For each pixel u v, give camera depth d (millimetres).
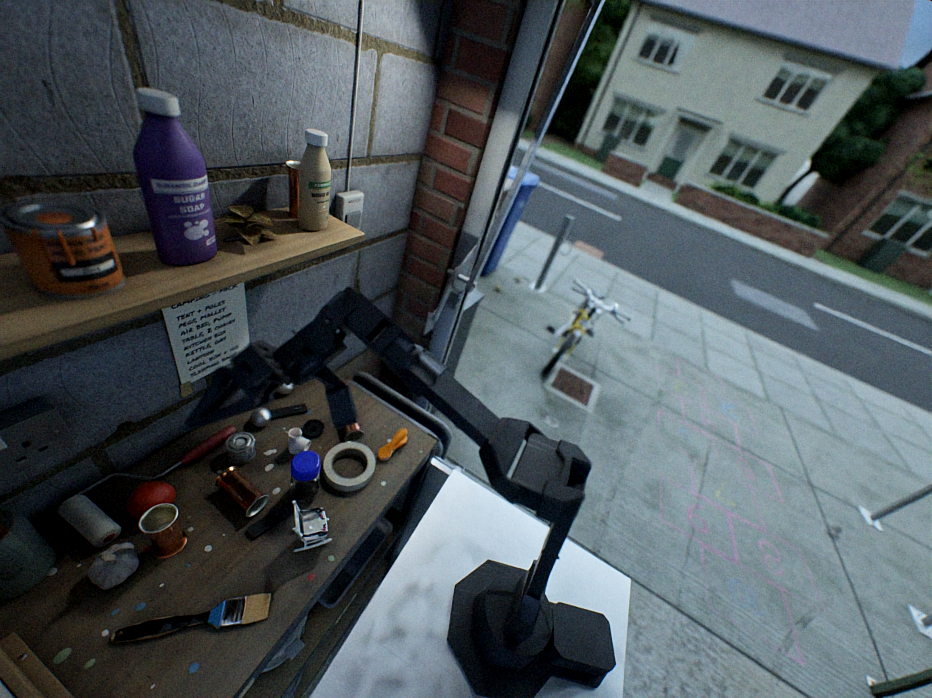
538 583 535
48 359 526
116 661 529
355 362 1342
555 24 846
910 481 3170
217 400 429
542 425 2419
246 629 589
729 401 3338
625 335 3750
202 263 526
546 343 3202
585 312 3003
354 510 776
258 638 585
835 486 2816
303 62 630
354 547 727
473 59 902
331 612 980
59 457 606
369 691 563
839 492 2774
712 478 2492
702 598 1813
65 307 402
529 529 839
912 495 2453
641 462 2416
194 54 498
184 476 733
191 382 750
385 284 1252
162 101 407
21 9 366
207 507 703
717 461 2644
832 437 3367
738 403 3356
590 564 816
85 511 620
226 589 619
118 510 662
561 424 2477
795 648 1761
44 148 425
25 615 539
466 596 689
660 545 1974
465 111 963
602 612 745
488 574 730
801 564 2152
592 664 625
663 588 1794
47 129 420
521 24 852
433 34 865
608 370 3155
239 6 516
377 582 1385
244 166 628
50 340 381
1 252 436
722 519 2239
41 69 396
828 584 2100
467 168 1028
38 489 604
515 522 842
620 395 2925
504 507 864
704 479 2462
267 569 655
